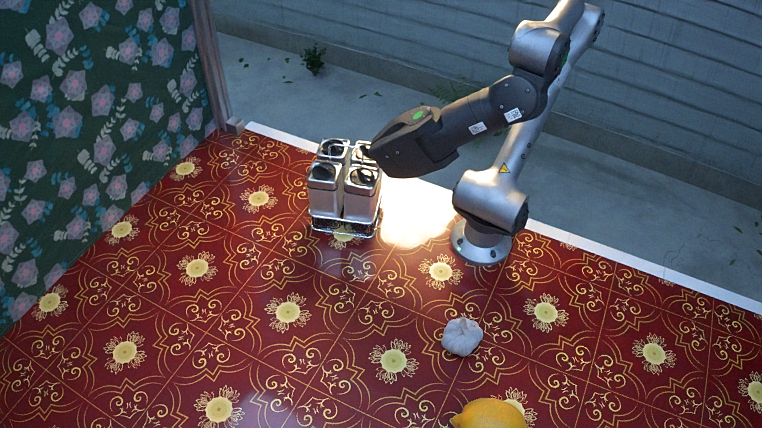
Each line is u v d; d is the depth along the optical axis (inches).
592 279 34.66
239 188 39.86
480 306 33.15
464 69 99.85
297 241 36.47
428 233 37.20
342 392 29.08
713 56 75.24
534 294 33.81
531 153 95.99
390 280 34.41
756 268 78.26
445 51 99.59
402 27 100.30
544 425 27.82
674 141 87.88
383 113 103.08
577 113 93.98
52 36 27.31
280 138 44.11
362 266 35.14
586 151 96.84
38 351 29.82
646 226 84.24
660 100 84.79
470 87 101.77
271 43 119.02
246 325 31.85
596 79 88.30
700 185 90.51
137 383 28.89
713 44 74.30
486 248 35.24
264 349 30.78
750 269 78.13
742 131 80.43
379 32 103.86
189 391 28.75
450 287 34.12
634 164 94.74
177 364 29.86
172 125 39.51
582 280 34.60
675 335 31.64
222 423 27.57
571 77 90.27
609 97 88.91
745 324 32.07
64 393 28.10
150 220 37.45
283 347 30.91
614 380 29.62
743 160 83.34
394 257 35.70
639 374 29.84
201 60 39.72
